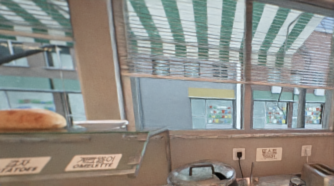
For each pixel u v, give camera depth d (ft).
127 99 2.990
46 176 1.405
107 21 2.581
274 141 3.740
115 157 1.647
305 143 3.970
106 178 2.986
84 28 2.525
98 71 2.668
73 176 1.444
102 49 2.629
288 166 3.965
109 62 2.683
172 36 2.893
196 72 3.127
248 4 3.223
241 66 3.344
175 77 2.999
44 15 2.407
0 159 1.443
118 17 2.740
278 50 3.410
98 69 2.663
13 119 1.824
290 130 3.993
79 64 2.721
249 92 3.553
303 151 3.961
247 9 3.235
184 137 3.151
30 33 2.400
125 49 2.751
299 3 3.513
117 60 2.808
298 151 3.960
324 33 3.604
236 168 3.619
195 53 3.026
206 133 3.479
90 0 2.483
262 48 3.317
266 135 3.593
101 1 2.518
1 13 2.337
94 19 2.536
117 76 2.797
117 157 1.650
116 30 2.765
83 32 2.530
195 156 3.334
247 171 3.703
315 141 4.035
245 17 3.287
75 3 2.446
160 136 3.043
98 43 2.602
